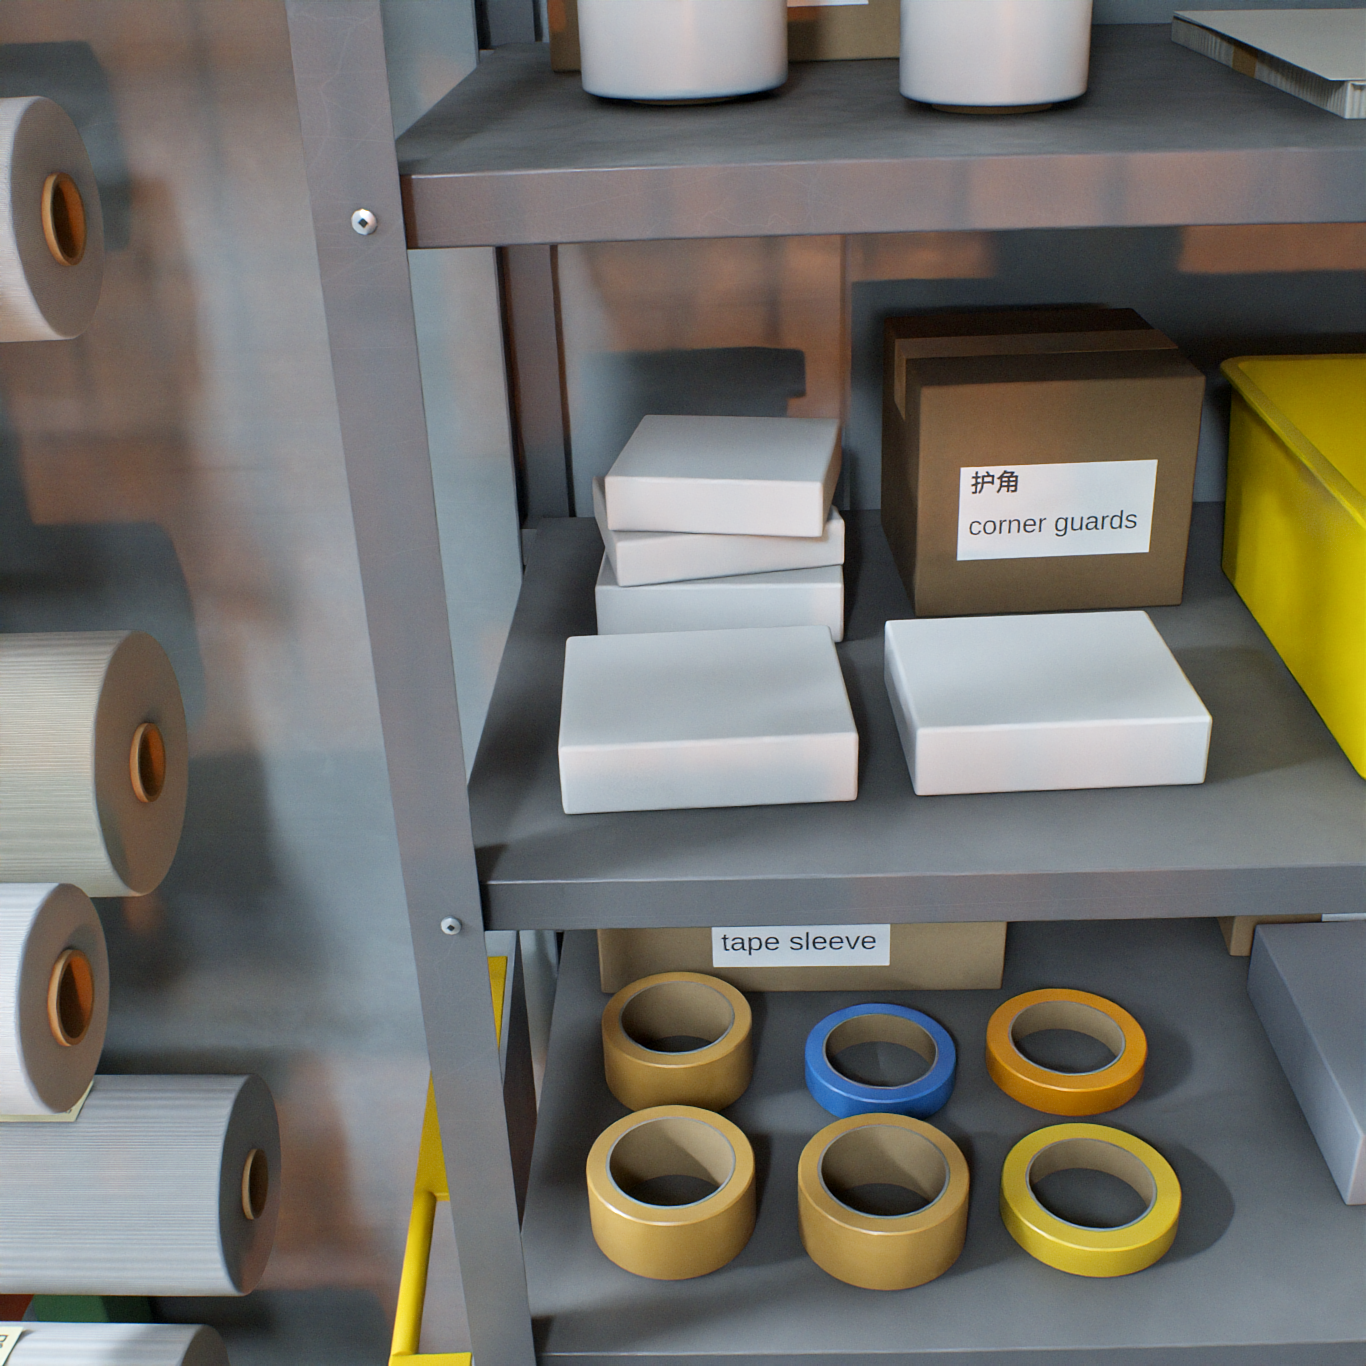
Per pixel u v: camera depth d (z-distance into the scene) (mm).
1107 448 975
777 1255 995
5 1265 1211
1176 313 1155
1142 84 781
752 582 984
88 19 1079
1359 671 819
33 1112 889
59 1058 903
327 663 1300
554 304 1163
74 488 1236
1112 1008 1154
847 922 789
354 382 655
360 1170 1552
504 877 785
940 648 896
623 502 974
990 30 680
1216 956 1240
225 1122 1224
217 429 1211
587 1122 1106
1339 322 1154
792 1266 987
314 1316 1647
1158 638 897
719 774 823
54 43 1086
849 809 828
